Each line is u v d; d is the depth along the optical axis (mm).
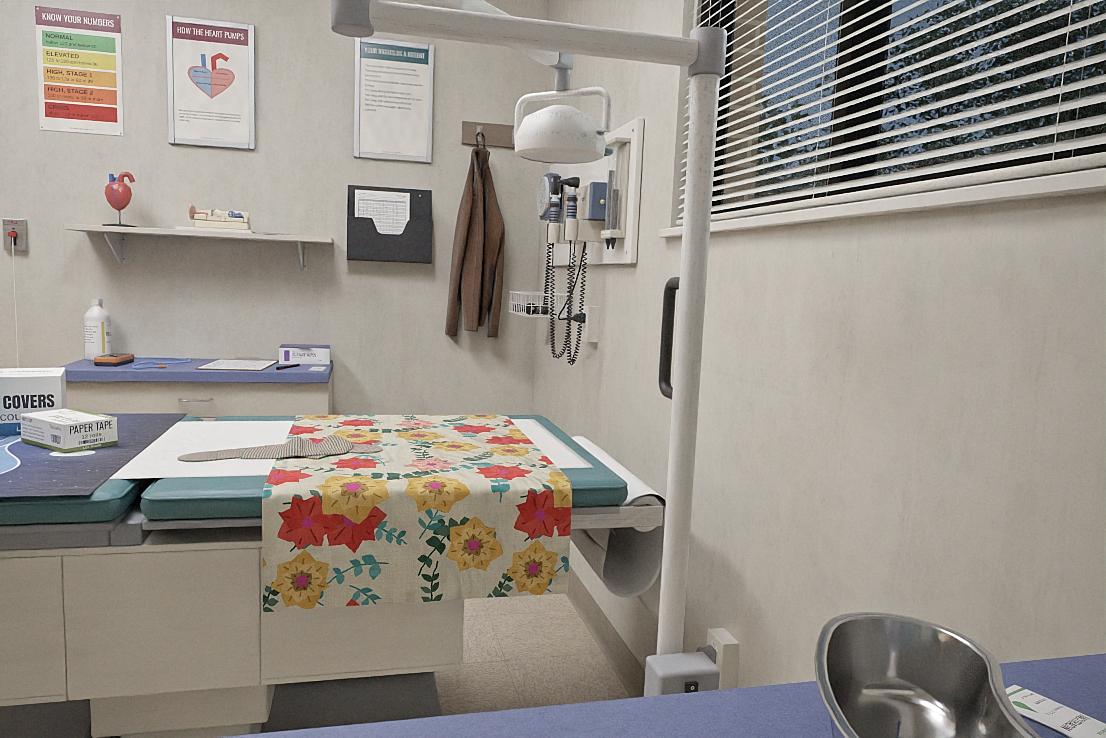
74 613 1238
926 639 415
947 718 395
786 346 1364
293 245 3052
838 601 1208
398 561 1300
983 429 931
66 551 1224
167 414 1823
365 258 3045
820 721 393
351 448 1521
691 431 929
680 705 402
